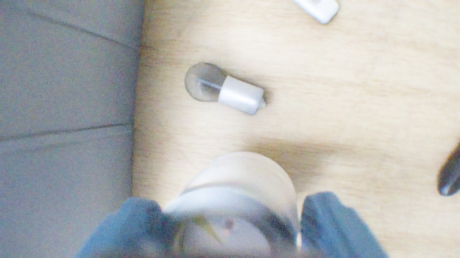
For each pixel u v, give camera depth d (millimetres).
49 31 91
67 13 97
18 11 75
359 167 146
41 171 96
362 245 64
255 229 90
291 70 149
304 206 100
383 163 144
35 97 89
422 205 141
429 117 136
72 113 111
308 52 146
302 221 106
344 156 148
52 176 102
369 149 144
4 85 75
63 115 106
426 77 134
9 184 81
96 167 133
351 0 138
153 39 162
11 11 73
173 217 87
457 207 137
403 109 139
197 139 163
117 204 157
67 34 100
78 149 118
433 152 137
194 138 163
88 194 128
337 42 142
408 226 144
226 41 154
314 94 147
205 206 84
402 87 138
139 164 172
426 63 133
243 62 153
